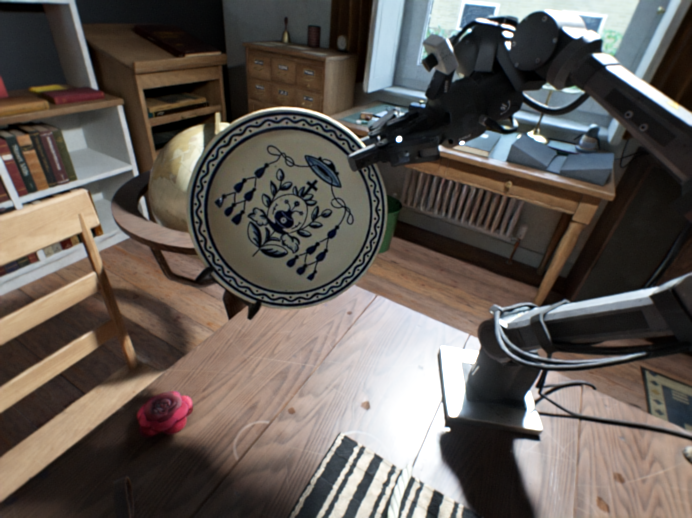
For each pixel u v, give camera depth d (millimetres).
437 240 2481
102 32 1908
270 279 496
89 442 503
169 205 835
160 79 1879
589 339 433
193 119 2447
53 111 1610
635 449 566
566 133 1931
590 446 564
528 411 585
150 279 1909
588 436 577
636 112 346
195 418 544
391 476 498
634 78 363
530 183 1542
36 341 1534
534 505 488
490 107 455
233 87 2876
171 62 1858
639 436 585
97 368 1456
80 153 2083
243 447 516
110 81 1876
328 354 665
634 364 1727
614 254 1730
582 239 2126
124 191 945
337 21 2195
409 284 2066
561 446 559
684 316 342
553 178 1467
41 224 704
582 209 1484
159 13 2247
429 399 606
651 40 1642
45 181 1707
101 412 842
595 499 501
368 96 2371
